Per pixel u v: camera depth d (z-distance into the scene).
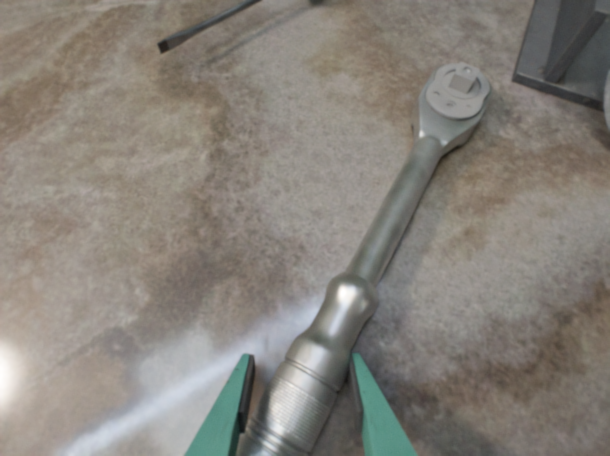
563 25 0.251
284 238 0.200
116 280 0.187
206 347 0.175
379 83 0.253
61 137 0.225
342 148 0.228
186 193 0.211
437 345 0.178
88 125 0.230
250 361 0.156
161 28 0.271
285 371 0.149
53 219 0.201
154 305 0.183
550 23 0.274
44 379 0.166
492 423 0.164
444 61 0.264
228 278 0.190
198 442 0.117
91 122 0.231
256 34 0.271
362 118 0.239
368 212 0.209
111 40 0.264
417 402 0.167
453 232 0.205
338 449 0.158
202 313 0.182
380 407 0.131
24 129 0.227
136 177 0.214
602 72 0.253
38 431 0.157
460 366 0.174
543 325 0.184
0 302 0.181
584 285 0.194
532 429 0.163
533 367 0.175
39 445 0.155
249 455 0.134
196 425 0.160
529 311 0.187
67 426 0.159
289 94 0.246
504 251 0.201
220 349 0.174
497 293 0.190
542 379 0.173
